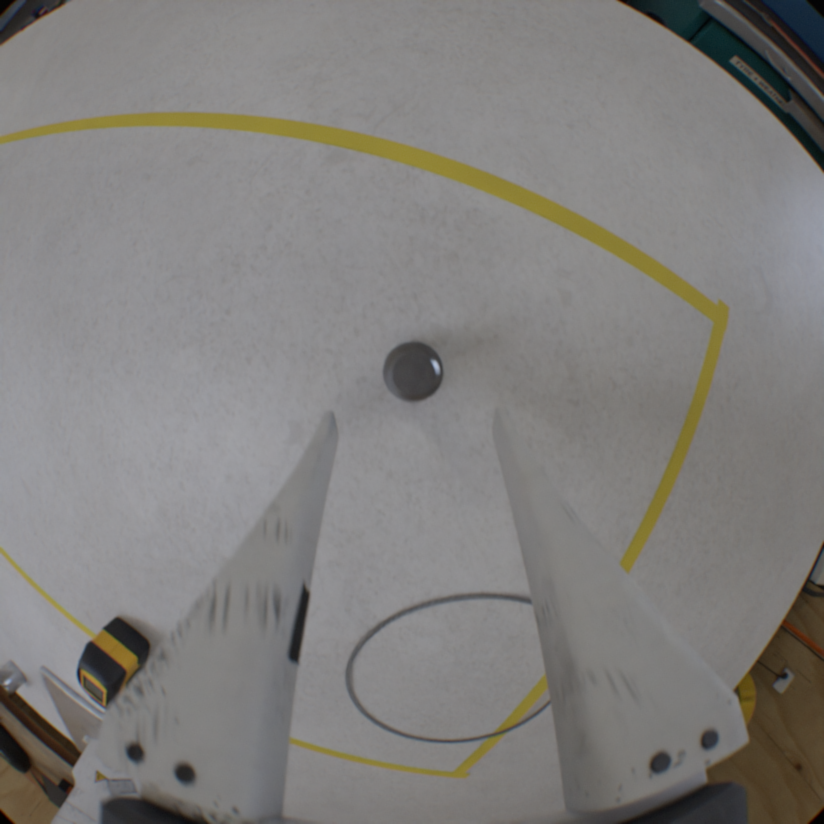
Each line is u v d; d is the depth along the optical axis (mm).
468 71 177
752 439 210
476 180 189
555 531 84
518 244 194
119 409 205
